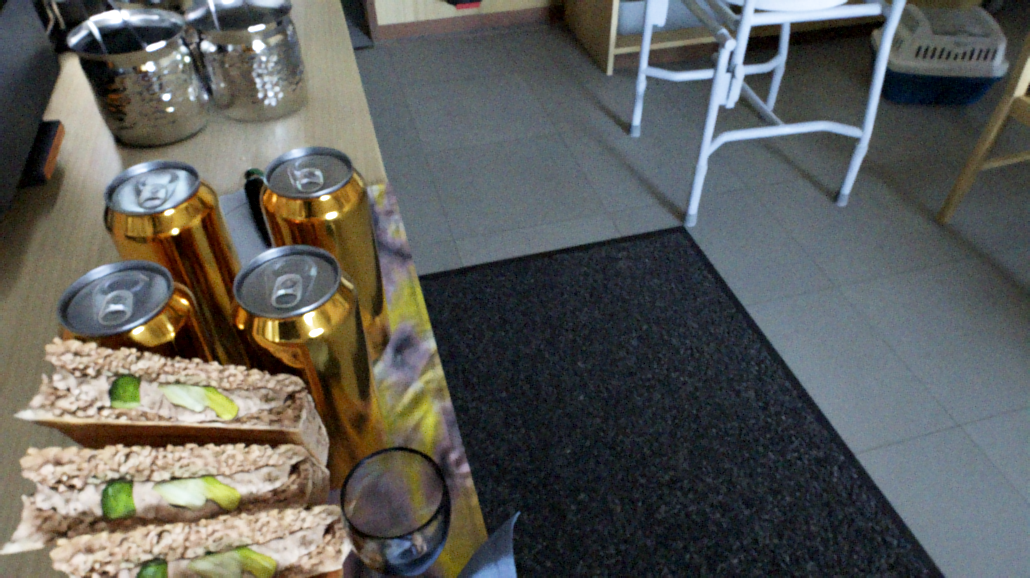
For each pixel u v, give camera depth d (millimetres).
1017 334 1725
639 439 1494
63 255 629
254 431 350
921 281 1860
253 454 334
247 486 327
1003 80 2667
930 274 1880
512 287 1829
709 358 1659
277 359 367
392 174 2201
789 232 2005
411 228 2009
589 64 2743
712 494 1401
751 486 1416
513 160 2260
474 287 1827
